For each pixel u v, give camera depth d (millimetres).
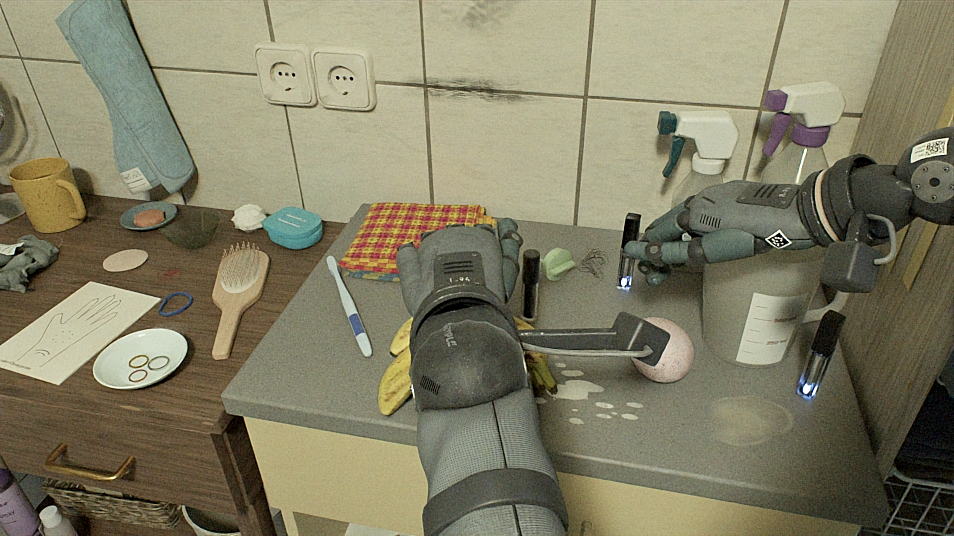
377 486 715
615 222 916
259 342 792
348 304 764
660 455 600
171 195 1067
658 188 874
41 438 795
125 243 973
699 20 750
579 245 879
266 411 666
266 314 835
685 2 743
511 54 819
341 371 693
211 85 938
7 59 991
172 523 1244
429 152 921
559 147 872
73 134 1042
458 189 942
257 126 958
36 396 743
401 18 824
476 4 795
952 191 412
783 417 634
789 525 607
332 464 711
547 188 910
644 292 795
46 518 1116
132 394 726
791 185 521
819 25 726
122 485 814
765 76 768
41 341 794
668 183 867
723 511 616
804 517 597
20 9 938
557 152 877
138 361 763
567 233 903
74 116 1022
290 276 900
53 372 751
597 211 912
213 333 807
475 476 285
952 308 520
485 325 349
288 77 900
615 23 771
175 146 968
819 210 477
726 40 755
